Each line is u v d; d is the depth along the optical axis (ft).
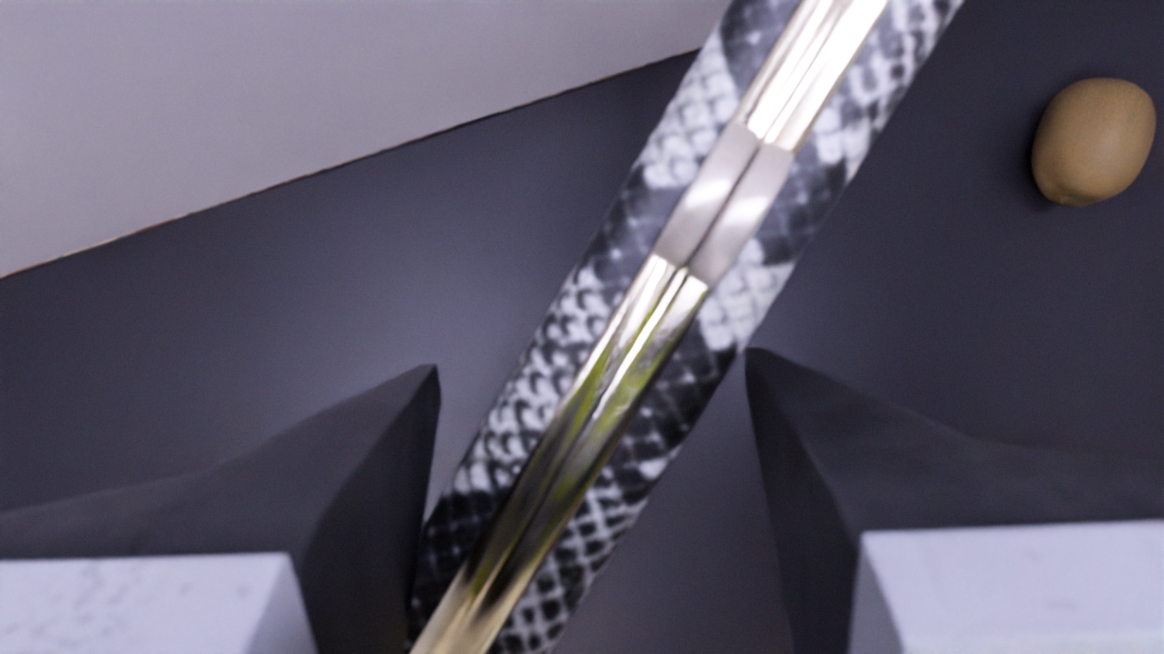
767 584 1.209
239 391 1.228
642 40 1.129
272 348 1.230
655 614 1.209
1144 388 1.211
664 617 1.209
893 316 1.219
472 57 0.999
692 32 1.161
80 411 1.230
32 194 0.975
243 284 1.234
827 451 0.289
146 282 1.236
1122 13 1.230
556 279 1.228
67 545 0.261
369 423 0.350
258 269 1.234
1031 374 1.214
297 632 0.243
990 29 1.232
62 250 1.215
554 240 1.230
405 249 1.232
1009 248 1.221
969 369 1.215
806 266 1.224
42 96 0.759
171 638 0.214
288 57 0.844
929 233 1.223
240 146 1.041
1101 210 1.221
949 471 0.266
